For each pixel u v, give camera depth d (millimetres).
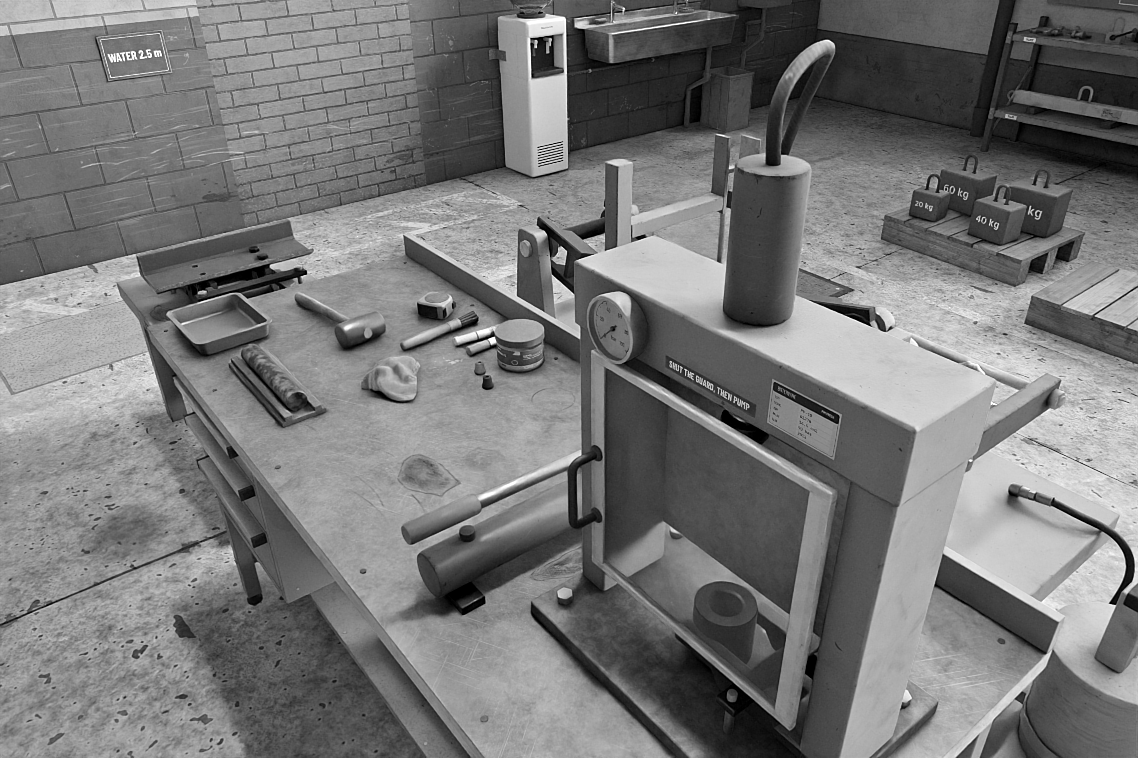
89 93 4268
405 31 5148
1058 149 6189
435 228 4983
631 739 1061
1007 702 1137
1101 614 1492
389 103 5267
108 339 3848
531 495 1473
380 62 5129
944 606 1245
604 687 1128
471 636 1205
